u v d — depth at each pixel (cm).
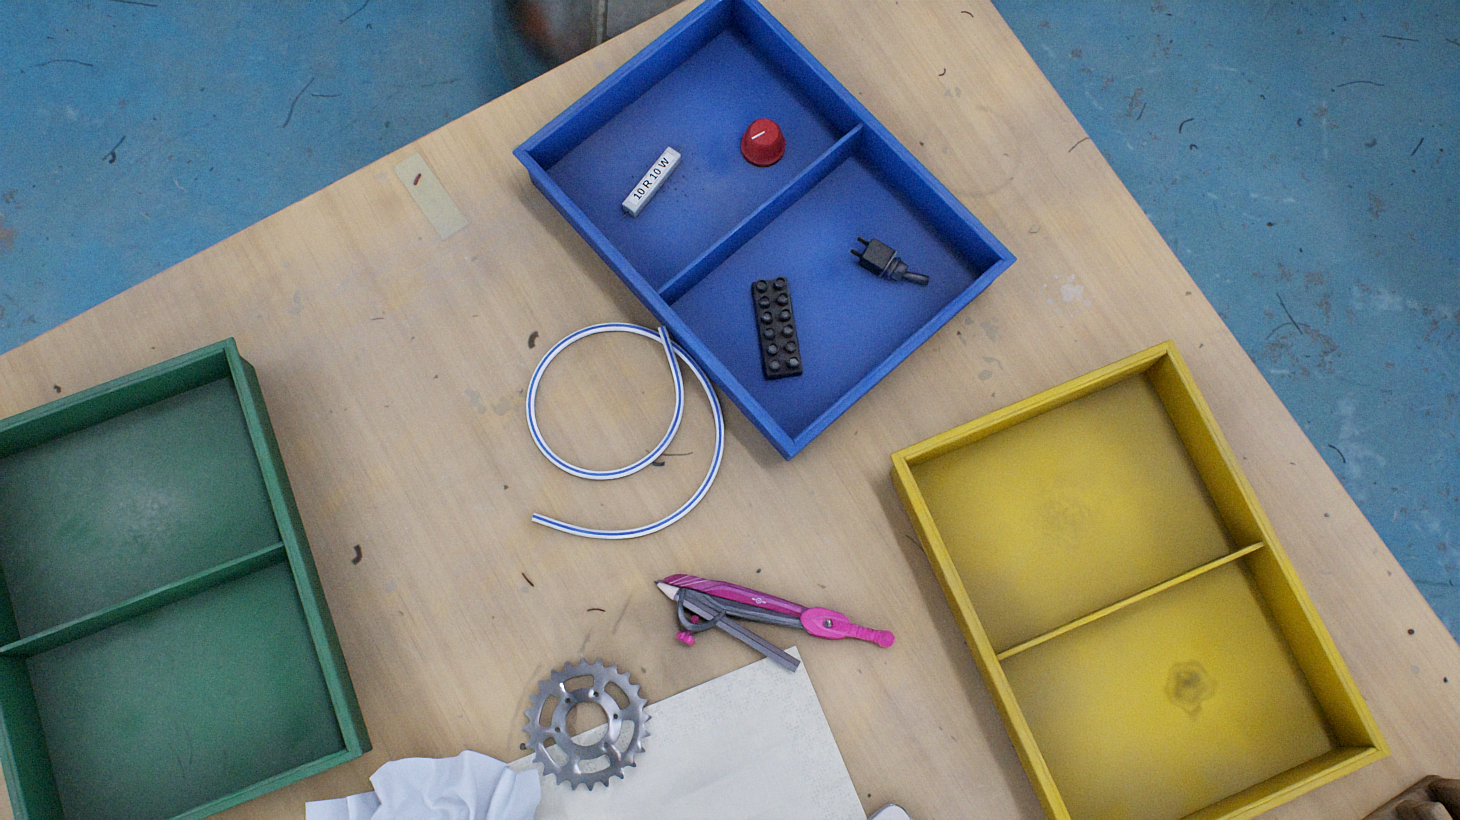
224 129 167.2
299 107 168.0
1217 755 65.3
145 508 68.5
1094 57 170.2
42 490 68.8
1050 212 73.5
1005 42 76.4
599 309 71.9
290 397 70.6
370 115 167.8
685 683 66.6
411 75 169.3
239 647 66.6
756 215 69.7
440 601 67.7
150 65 169.6
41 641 64.3
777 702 66.2
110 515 68.4
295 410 70.4
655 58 72.3
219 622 67.0
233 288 72.2
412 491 69.2
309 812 63.4
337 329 71.6
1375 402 157.9
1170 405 69.2
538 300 72.1
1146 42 170.8
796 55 71.9
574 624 67.4
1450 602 151.5
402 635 67.2
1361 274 162.3
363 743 64.2
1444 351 159.6
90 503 68.6
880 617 67.5
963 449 69.5
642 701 65.8
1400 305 161.2
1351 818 64.9
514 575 68.0
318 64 169.7
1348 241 163.4
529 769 65.3
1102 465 69.3
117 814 64.4
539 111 75.1
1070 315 71.9
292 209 73.5
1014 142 74.7
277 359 71.1
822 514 68.9
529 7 136.8
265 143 166.7
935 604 67.7
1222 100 168.6
